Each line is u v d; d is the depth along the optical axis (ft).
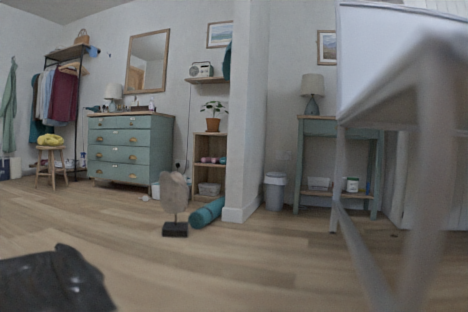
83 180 9.691
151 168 7.657
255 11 5.841
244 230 5.225
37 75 8.880
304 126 6.388
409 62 1.306
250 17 5.432
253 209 6.707
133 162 7.721
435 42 0.986
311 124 6.334
